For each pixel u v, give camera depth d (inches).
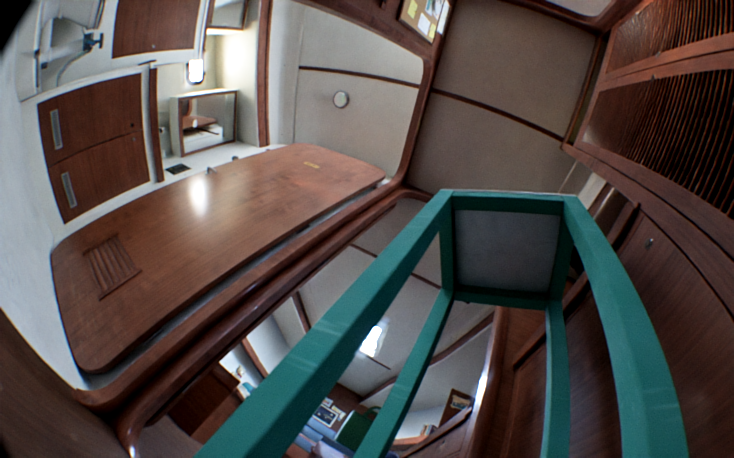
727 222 5.86
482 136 59.61
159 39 33.40
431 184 71.40
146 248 27.28
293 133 80.23
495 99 53.94
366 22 25.26
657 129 14.49
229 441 5.41
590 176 49.11
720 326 5.12
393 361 112.22
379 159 74.38
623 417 4.97
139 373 16.02
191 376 21.20
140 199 34.94
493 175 62.69
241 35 56.78
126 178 38.21
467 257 27.49
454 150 64.42
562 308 24.52
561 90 45.41
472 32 47.84
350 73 64.52
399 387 18.35
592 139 32.00
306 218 42.79
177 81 54.23
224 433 5.63
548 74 45.13
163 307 22.07
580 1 31.30
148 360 17.50
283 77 69.89
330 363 8.73
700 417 4.09
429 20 38.67
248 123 73.39
